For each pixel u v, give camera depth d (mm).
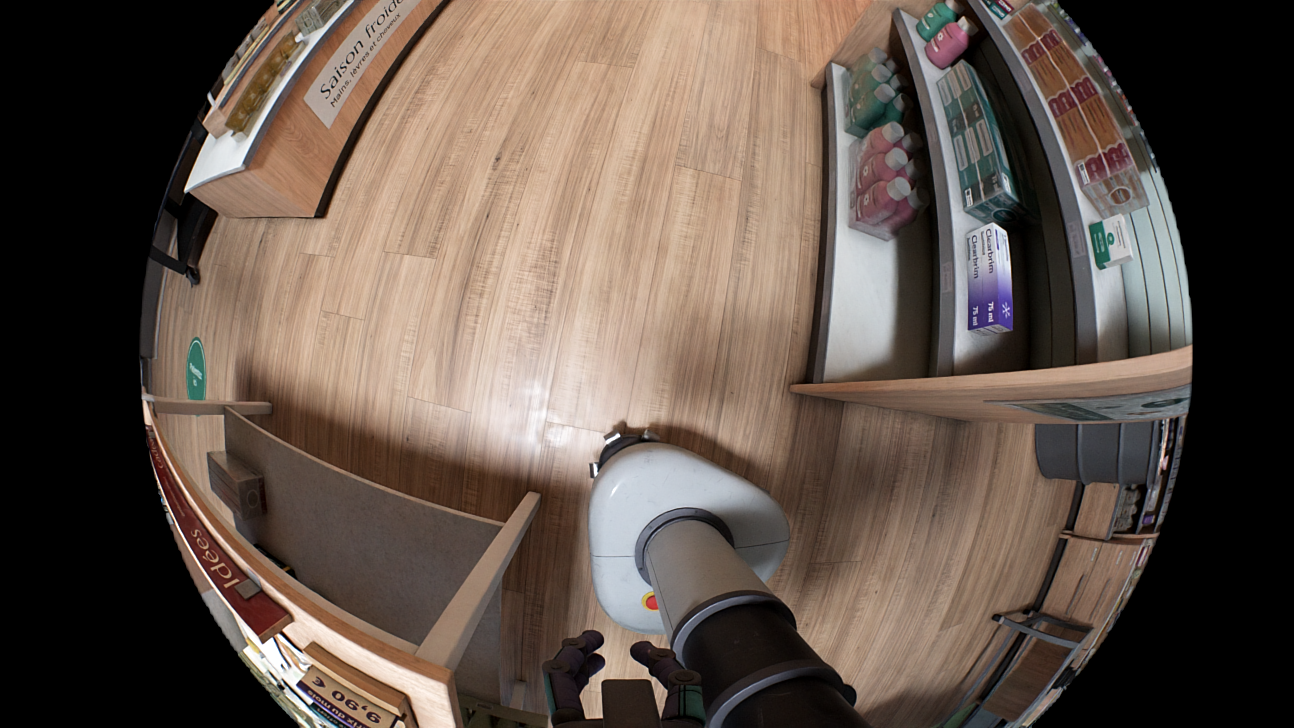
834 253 957
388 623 627
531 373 998
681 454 781
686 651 389
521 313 1006
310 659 159
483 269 1001
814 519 1062
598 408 1013
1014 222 569
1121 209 266
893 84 852
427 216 989
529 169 1038
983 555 1148
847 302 952
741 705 257
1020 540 1189
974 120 550
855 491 1085
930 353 974
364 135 972
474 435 965
